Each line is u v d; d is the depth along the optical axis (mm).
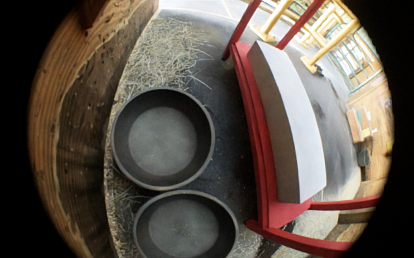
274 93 403
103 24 212
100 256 146
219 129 556
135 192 387
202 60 661
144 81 529
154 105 487
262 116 452
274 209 352
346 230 394
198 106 471
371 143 942
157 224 363
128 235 313
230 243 347
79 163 220
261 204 366
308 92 923
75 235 101
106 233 254
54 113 123
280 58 468
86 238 136
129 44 493
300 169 307
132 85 507
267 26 912
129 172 342
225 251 333
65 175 149
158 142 462
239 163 533
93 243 154
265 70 437
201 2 1015
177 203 411
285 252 432
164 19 725
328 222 581
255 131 440
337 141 899
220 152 525
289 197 317
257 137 435
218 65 680
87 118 270
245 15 414
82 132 245
